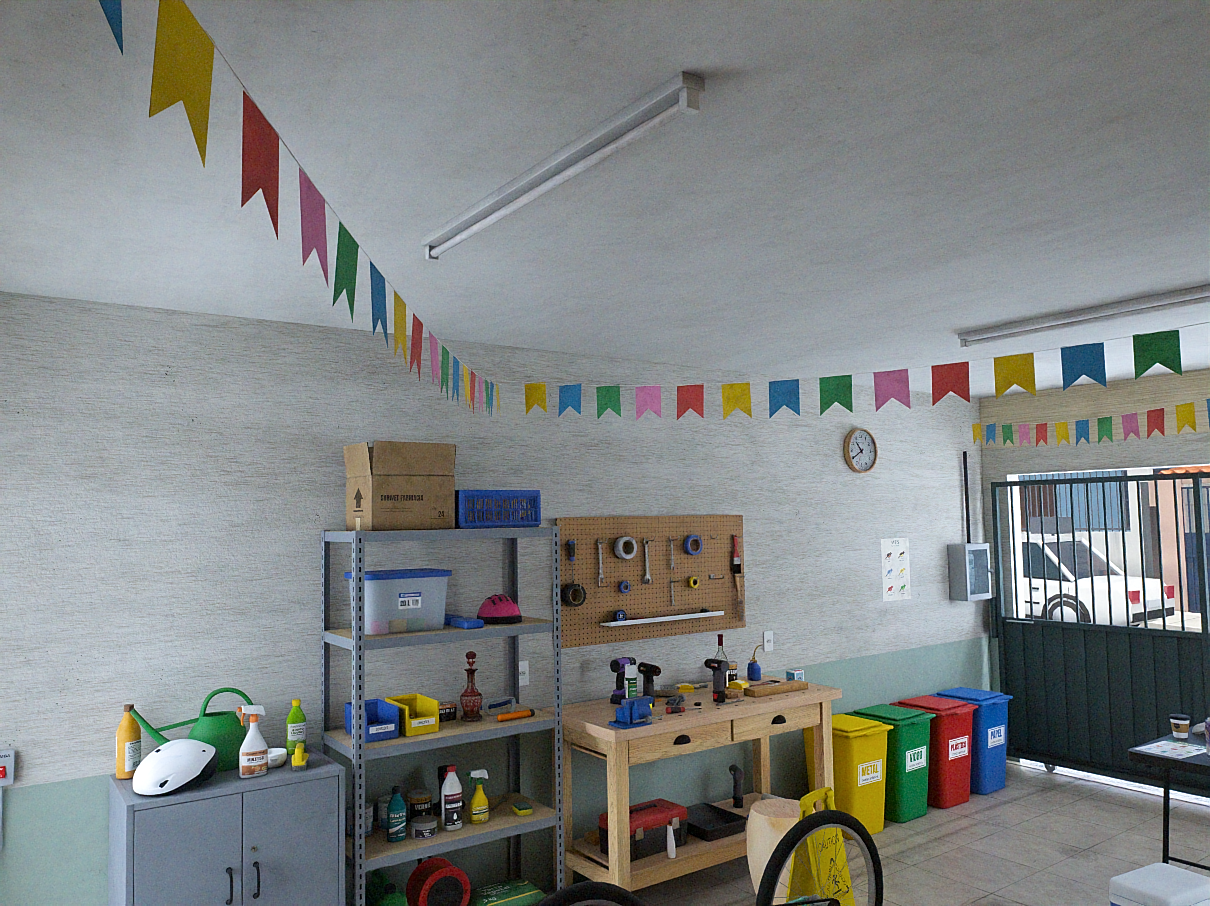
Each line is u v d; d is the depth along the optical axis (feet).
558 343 14.635
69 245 9.047
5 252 9.224
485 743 14.024
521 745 14.387
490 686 14.144
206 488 11.929
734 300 11.922
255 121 3.777
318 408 12.877
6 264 9.646
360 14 5.032
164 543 11.586
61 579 10.890
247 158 3.680
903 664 20.089
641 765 15.725
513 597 14.411
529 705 14.523
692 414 16.979
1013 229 9.088
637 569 15.881
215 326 12.138
